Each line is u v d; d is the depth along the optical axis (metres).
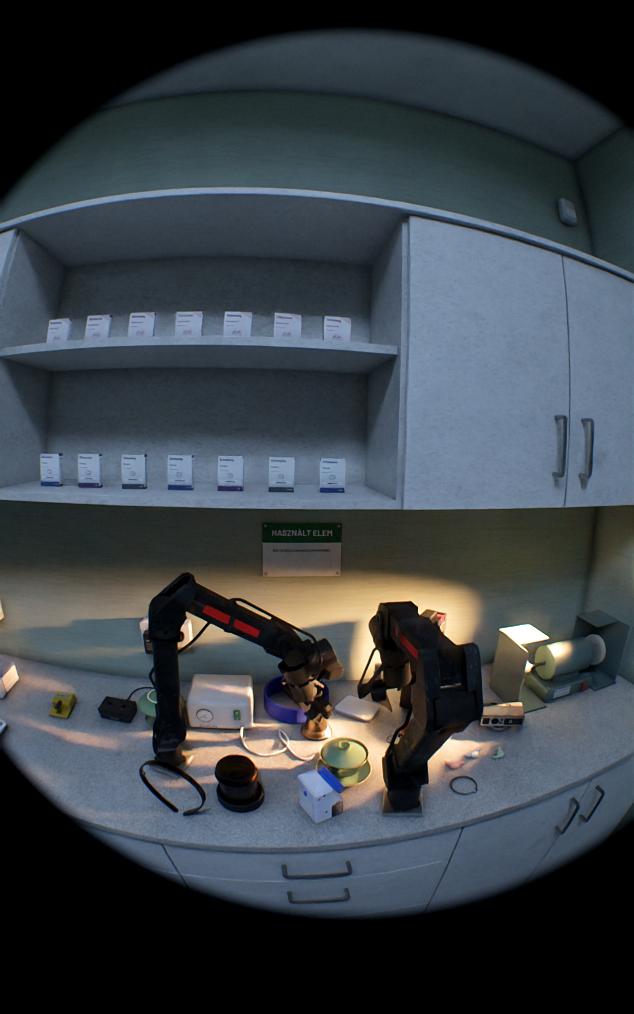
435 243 0.755
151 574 0.999
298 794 0.618
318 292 1.013
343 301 1.028
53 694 0.805
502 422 0.813
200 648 1.039
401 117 1.012
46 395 0.881
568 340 0.837
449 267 0.765
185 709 0.900
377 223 0.792
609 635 1.061
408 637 0.599
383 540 1.112
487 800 0.619
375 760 0.774
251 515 1.039
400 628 0.633
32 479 0.830
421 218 0.745
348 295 1.029
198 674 0.944
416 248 0.749
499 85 0.818
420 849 0.577
